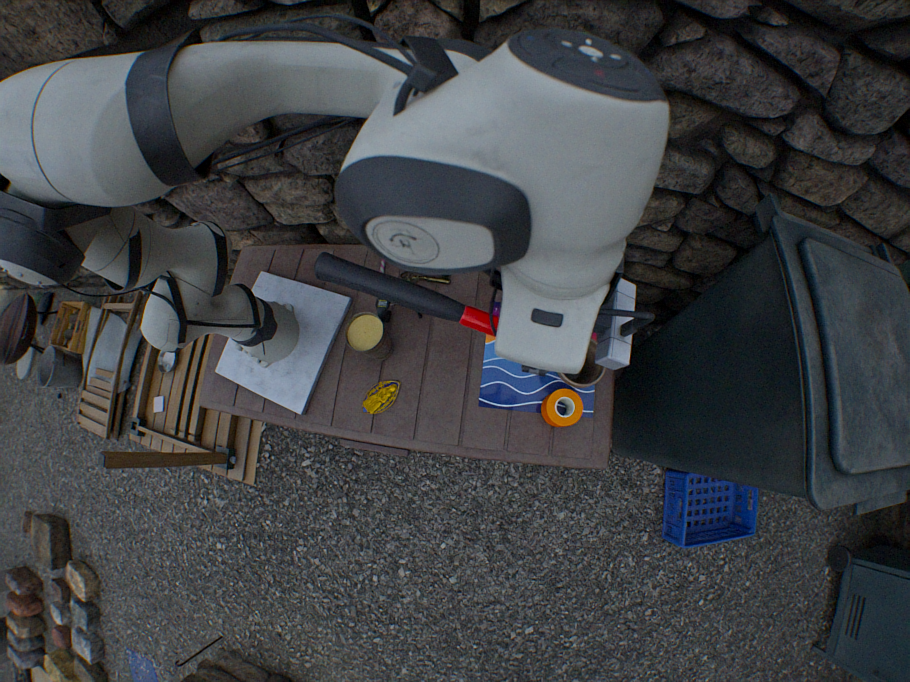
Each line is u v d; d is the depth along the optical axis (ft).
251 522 4.040
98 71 0.281
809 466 0.993
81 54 0.912
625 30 0.990
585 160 0.366
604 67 0.290
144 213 2.800
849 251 1.200
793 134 1.157
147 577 3.812
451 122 0.390
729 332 1.792
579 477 3.996
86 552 3.903
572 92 0.294
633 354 3.500
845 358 0.996
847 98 0.786
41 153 0.288
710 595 3.380
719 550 3.565
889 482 0.876
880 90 0.632
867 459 0.871
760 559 3.430
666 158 1.738
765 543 3.478
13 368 5.173
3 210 0.354
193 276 1.485
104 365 4.833
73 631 3.128
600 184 0.396
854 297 1.061
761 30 0.744
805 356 1.098
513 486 4.023
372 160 0.440
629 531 3.758
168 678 3.278
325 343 2.614
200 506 4.120
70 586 3.362
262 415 2.576
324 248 2.911
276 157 2.251
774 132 1.191
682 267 2.994
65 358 4.377
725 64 0.968
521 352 0.725
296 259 2.894
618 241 0.530
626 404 3.600
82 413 4.289
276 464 4.227
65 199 0.409
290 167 2.389
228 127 0.572
